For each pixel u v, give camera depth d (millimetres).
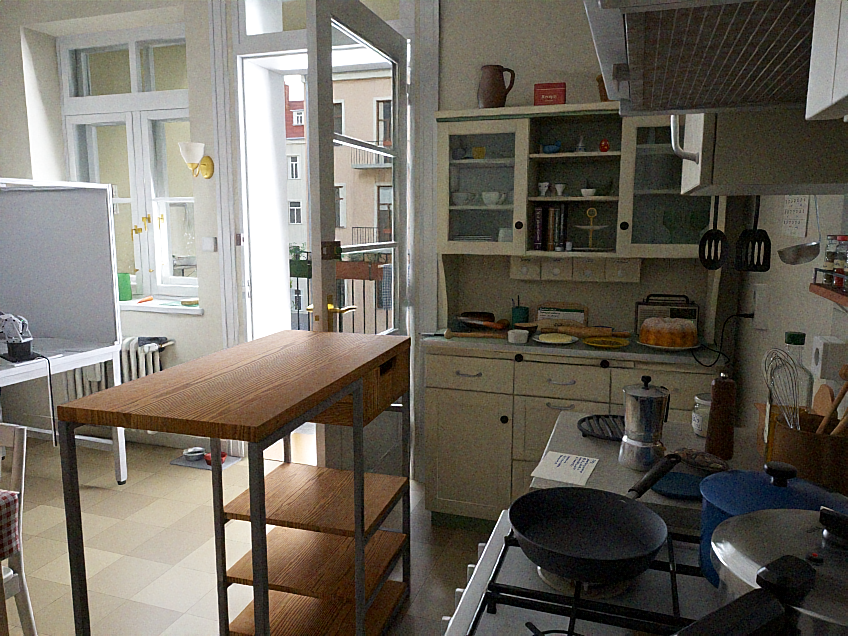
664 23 564
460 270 3168
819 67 347
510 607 911
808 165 979
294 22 5103
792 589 556
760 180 1002
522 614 895
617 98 1021
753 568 609
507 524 1146
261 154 3672
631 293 2924
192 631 2178
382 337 2237
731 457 1326
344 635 2059
